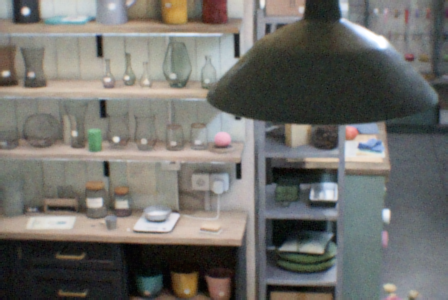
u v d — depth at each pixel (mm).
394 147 8661
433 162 8243
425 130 9053
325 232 5446
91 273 4676
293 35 1821
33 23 4505
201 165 4839
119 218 4787
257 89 1776
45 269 4696
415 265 6252
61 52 4701
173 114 4736
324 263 5084
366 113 1721
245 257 4881
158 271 4843
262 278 5009
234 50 4606
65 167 4876
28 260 4691
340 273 4957
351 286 5527
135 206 4900
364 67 1766
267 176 5298
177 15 4409
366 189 5346
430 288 5924
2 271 4734
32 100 4789
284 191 5049
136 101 4736
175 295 4810
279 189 5049
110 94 4491
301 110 1722
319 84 1740
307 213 4900
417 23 9064
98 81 4688
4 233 4640
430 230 6810
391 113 1736
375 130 5983
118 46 4663
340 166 4788
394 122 9020
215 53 4626
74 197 4855
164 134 4771
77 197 4853
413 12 8913
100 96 4498
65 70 4726
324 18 1830
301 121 1715
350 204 5382
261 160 4821
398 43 9138
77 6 4626
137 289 4783
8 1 4653
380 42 1834
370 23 9110
